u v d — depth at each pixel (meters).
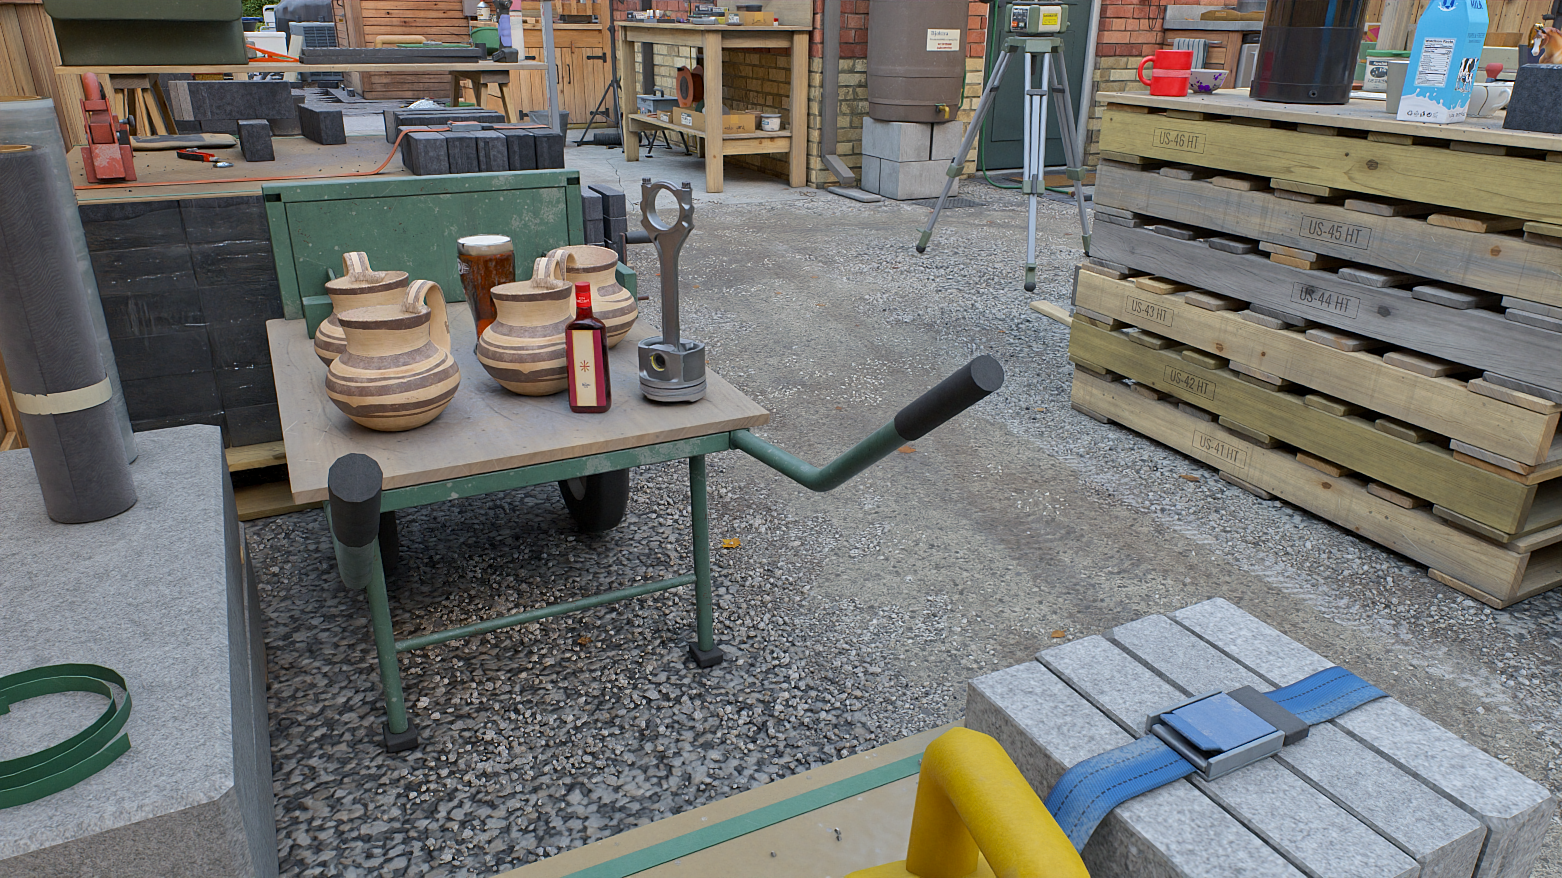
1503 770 0.598
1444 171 1.731
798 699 1.513
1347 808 0.569
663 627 1.684
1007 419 2.585
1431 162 1.748
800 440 2.434
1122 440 2.467
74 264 1.172
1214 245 2.179
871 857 0.637
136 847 0.807
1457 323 1.756
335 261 1.814
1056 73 6.544
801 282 3.864
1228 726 0.609
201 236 1.882
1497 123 1.782
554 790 1.338
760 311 3.478
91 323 1.203
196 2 2.704
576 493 1.999
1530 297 1.658
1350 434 1.956
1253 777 0.589
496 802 1.316
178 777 0.836
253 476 2.204
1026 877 0.266
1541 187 1.605
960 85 5.544
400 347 1.290
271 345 1.677
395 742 1.391
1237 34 6.233
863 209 5.338
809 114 5.882
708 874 0.622
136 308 1.875
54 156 1.248
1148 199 2.325
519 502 2.118
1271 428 2.112
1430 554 1.870
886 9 5.325
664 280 1.411
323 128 2.546
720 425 1.398
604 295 1.612
